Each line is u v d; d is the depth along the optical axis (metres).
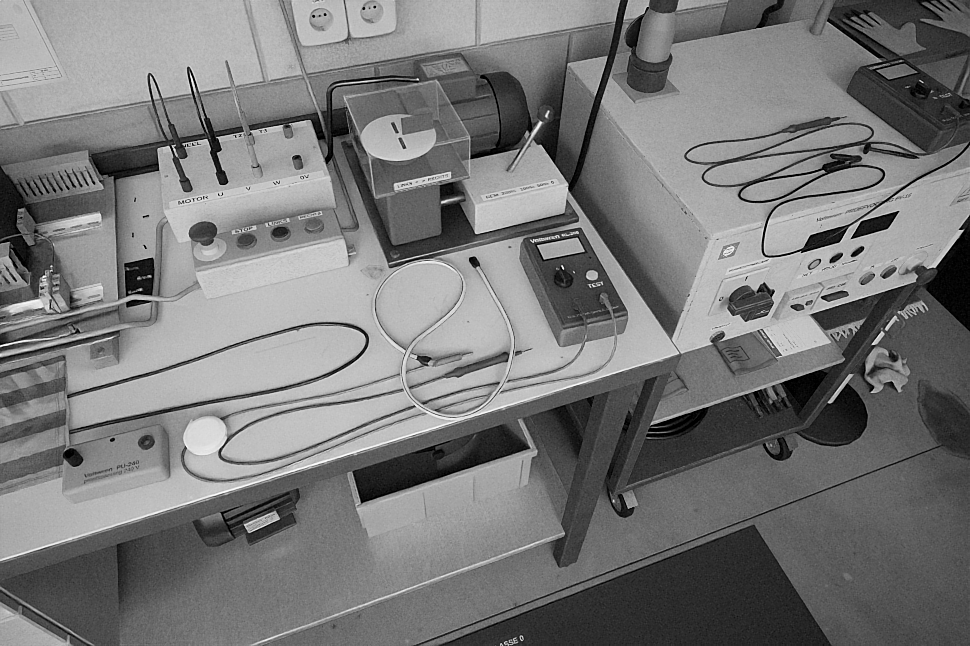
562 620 1.592
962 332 2.176
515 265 1.073
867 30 1.460
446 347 0.968
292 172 1.100
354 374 0.935
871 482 1.836
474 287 1.042
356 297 1.025
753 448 1.895
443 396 0.911
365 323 0.993
